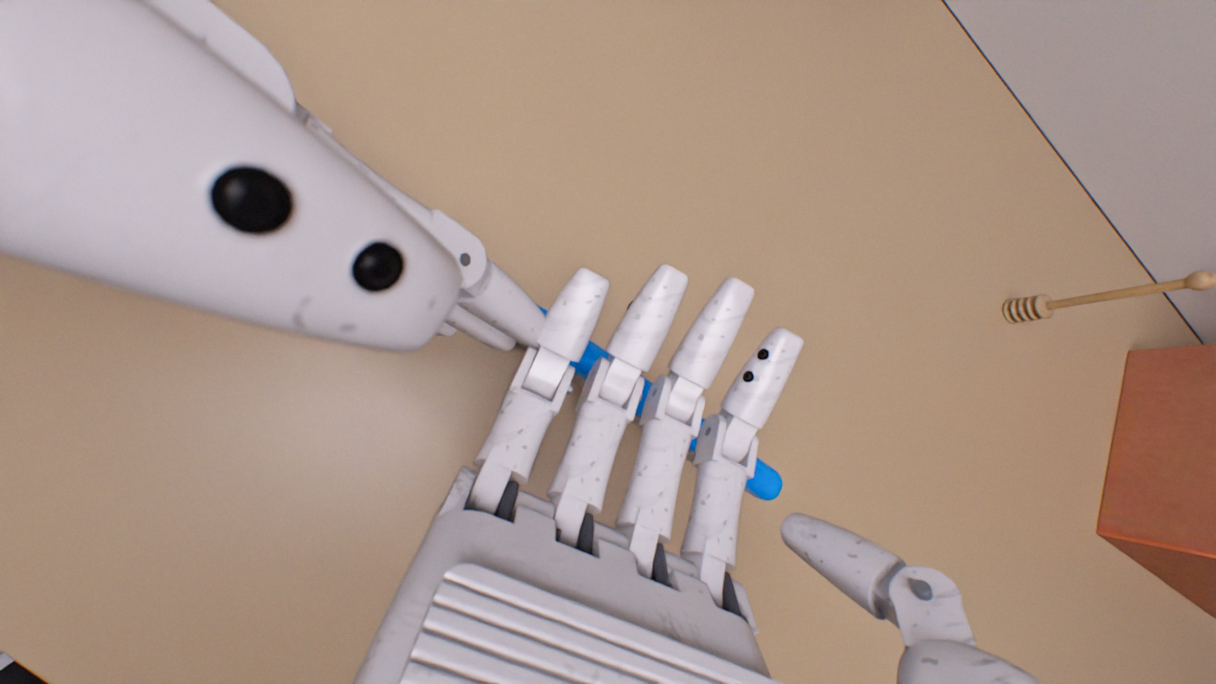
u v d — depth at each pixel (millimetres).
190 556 199
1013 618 346
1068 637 362
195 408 207
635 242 289
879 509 321
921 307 361
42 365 193
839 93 364
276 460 214
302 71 240
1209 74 354
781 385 136
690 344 135
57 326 196
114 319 202
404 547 225
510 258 262
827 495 309
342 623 213
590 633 77
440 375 241
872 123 371
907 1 406
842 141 358
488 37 276
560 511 109
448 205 255
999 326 387
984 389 370
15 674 405
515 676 65
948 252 379
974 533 346
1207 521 341
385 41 256
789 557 293
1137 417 406
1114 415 419
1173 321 471
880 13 392
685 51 321
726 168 319
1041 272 414
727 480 130
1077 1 370
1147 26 357
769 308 314
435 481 234
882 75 383
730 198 316
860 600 101
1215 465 352
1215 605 399
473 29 273
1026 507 367
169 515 199
